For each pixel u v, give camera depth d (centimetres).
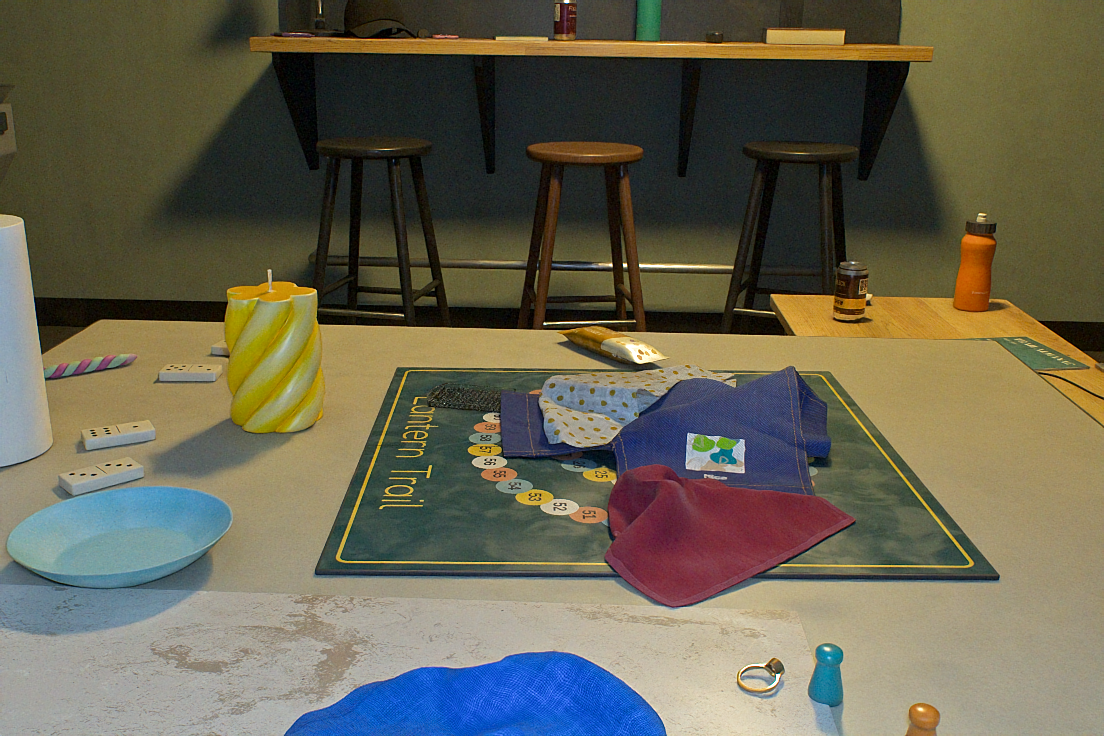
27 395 75.9
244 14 355.0
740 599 59.6
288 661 53.0
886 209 364.2
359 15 320.6
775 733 48.1
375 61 357.5
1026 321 240.5
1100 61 347.9
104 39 359.2
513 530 66.6
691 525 65.0
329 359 100.6
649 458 75.5
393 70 358.1
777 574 61.8
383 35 339.2
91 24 358.0
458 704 48.3
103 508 66.4
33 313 76.3
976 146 357.1
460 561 62.7
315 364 82.9
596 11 345.8
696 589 60.2
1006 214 363.0
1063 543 66.6
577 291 376.9
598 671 47.3
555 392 86.6
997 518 69.9
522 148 363.6
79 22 358.0
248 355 80.7
